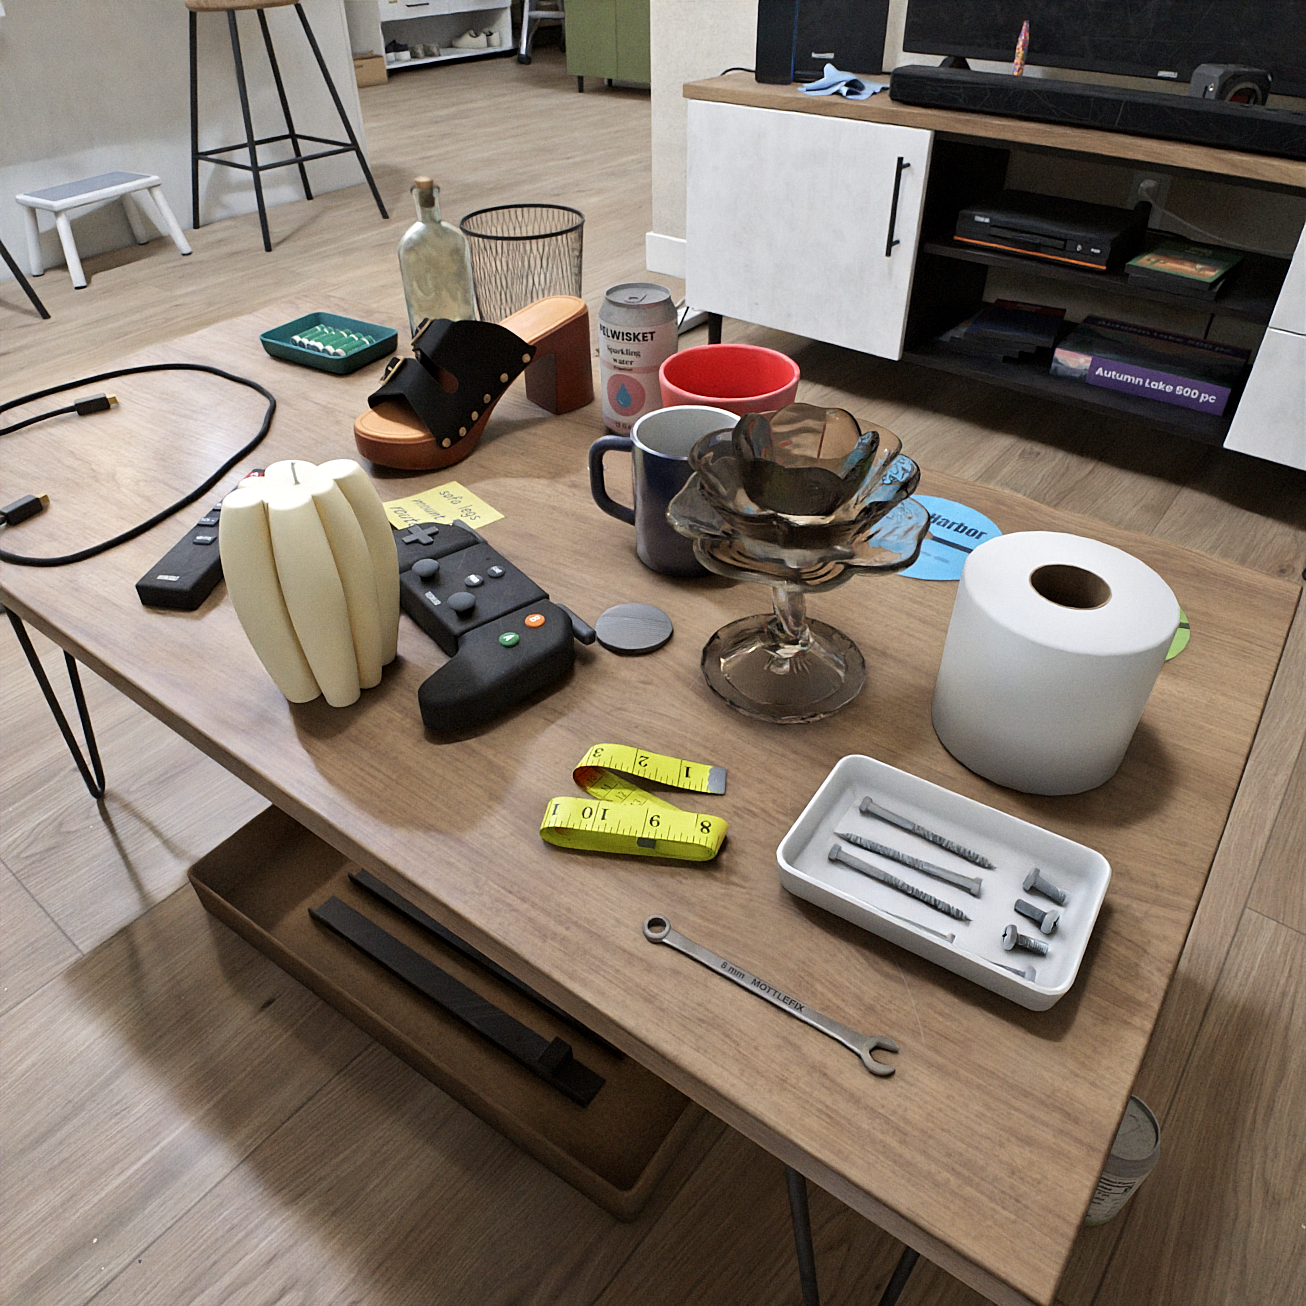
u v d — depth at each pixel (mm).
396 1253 741
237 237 2969
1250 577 670
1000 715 492
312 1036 886
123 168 2828
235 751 543
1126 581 492
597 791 517
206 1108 831
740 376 767
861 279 1767
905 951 438
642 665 600
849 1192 366
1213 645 610
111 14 2630
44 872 1035
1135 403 1632
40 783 1140
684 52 2245
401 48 5658
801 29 1805
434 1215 763
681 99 2314
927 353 1804
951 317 1932
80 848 1062
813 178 1723
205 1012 905
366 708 571
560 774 528
